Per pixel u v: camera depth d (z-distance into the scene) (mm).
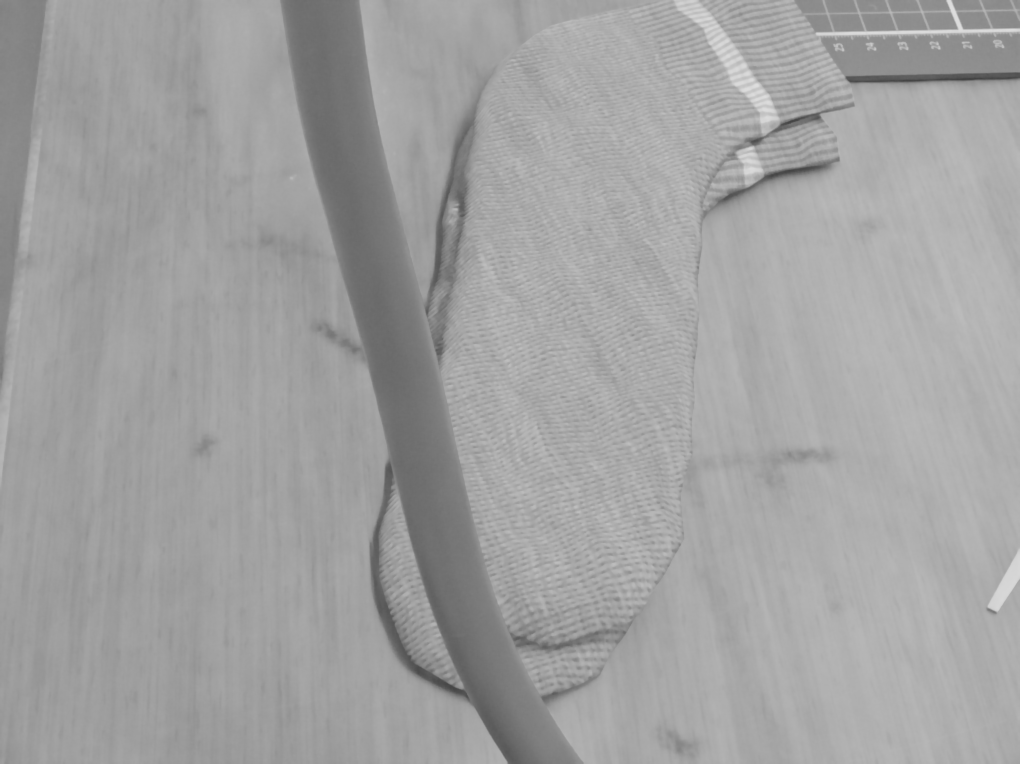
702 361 472
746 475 448
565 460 427
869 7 572
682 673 409
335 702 400
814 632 418
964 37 564
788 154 519
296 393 459
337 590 419
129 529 428
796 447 454
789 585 426
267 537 429
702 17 540
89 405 453
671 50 531
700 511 440
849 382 470
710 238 503
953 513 443
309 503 436
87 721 394
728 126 509
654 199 488
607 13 543
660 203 487
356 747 393
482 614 331
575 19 539
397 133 526
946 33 565
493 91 514
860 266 498
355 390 460
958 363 476
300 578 421
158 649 407
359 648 409
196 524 430
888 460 453
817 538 436
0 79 886
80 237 492
